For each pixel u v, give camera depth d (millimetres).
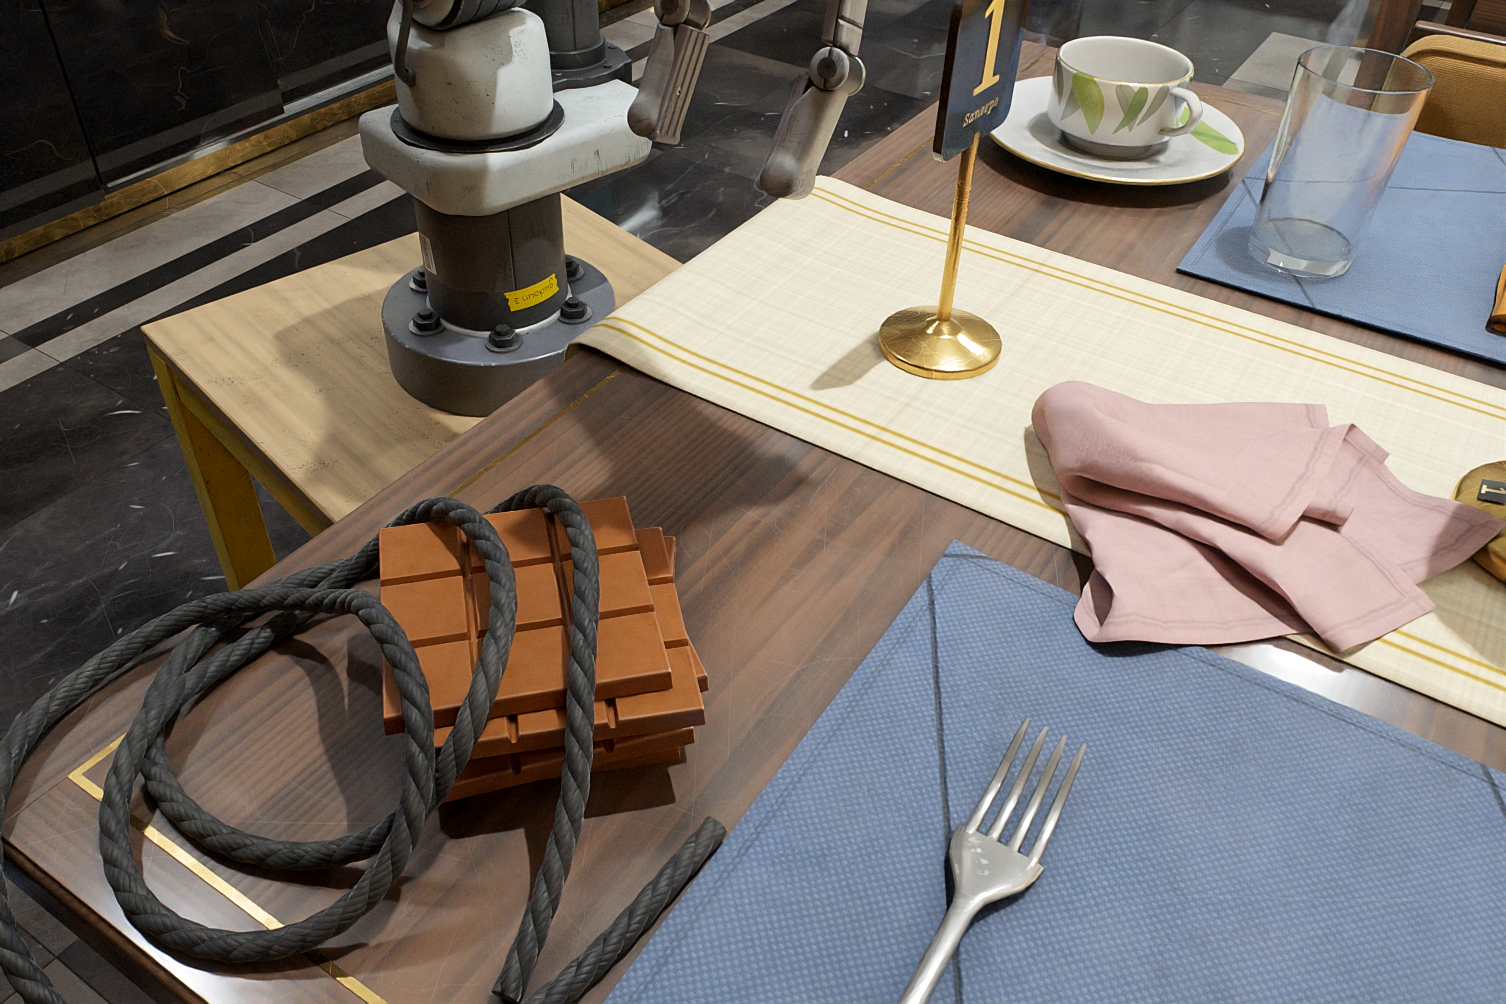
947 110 515
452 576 418
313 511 789
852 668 452
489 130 758
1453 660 463
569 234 1066
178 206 2300
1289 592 471
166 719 407
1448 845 398
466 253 811
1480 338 643
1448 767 421
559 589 415
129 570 1542
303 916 367
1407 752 426
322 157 2485
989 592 481
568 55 843
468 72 735
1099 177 746
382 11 2570
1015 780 405
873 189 763
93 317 1993
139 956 358
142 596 1507
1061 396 537
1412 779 417
